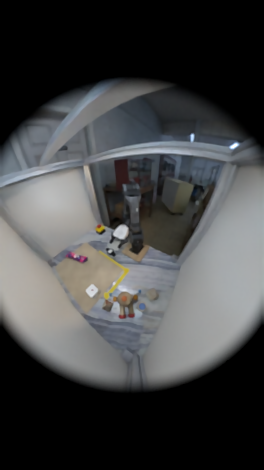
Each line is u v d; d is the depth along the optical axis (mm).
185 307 197
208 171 5643
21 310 95
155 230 1905
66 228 592
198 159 5554
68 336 142
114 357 168
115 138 1157
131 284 441
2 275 103
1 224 192
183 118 1505
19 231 307
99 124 830
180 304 238
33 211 361
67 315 225
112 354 179
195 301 170
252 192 92
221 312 83
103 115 778
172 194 2207
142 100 996
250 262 74
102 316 318
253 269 66
